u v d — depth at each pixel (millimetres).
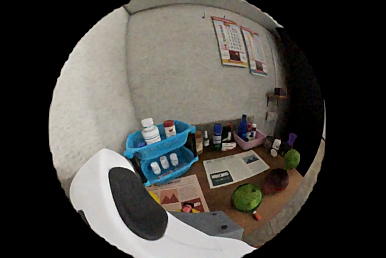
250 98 577
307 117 269
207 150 596
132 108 496
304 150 304
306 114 278
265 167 341
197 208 251
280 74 490
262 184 266
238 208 164
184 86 507
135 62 404
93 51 115
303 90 252
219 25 322
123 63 361
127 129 420
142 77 452
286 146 465
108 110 281
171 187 357
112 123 304
